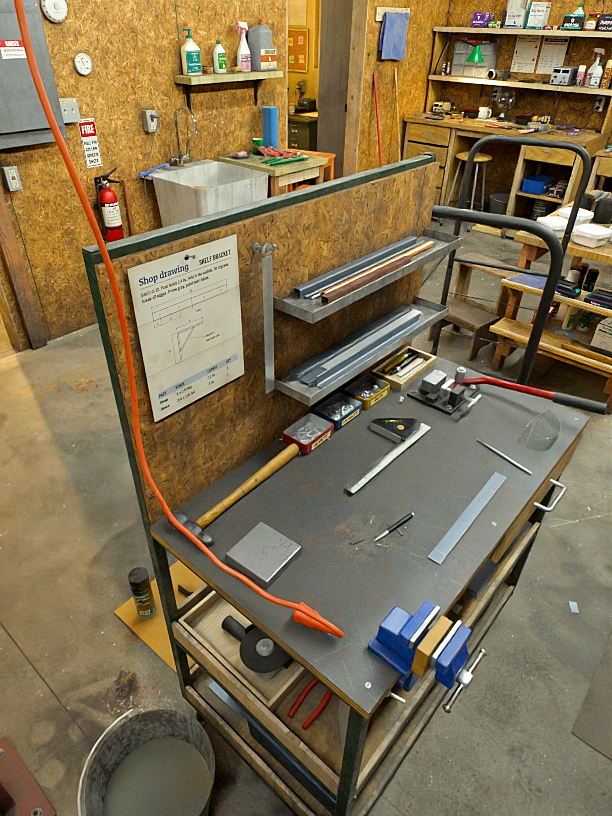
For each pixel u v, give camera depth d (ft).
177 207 10.816
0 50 8.164
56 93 8.978
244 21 11.549
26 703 5.307
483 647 5.856
